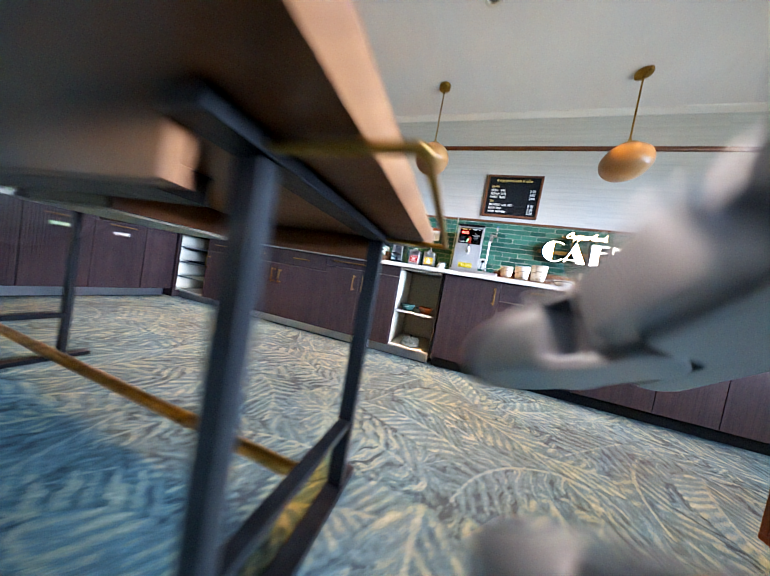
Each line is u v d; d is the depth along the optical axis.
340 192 0.395
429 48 1.874
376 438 0.991
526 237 2.330
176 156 0.221
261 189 0.256
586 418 1.544
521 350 0.068
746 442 1.497
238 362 0.269
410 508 0.707
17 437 0.712
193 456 0.277
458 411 1.339
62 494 0.583
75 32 0.164
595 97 2.042
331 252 0.807
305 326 2.462
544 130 2.306
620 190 2.125
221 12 0.133
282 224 0.834
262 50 0.152
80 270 2.227
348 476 0.758
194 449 0.277
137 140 0.225
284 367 1.509
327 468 0.797
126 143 0.230
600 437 1.329
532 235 2.315
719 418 1.480
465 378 1.888
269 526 0.396
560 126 2.267
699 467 1.202
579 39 1.633
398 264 2.056
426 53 1.919
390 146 0.208
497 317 1.860
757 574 0.692
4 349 1.160
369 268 0.687
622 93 1.964
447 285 1.975
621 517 0.809
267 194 0.265
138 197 0.477
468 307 1.924
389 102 2.514
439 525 0.671
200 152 0.332
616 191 2.133
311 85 0.174
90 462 0.675
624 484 0.977
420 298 2.623
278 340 2.007
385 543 0.601
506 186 2.386
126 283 2.555
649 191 2.065
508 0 1.490
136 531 0.536
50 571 0.451
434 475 0.848
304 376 1.434
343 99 0.183
